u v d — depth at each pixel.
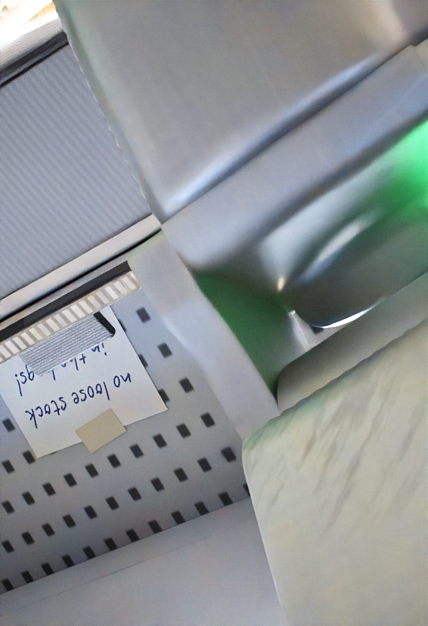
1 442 1.113
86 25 0.117
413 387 0.101
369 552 0.098
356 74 0.109
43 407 1.083
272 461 0.105
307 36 0.110
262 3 0.111
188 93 0.113
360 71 0.109
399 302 0.113
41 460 1.103
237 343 0.116
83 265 0.665
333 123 0.111
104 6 0.116
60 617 1.026
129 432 1.059
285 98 0.110
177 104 0.113
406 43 0.109
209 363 0.117
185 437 1.039
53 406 1.078
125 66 0.115
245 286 0.121
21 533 1.138
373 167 0.113
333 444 0.102
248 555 0.923
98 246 0.658
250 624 0.817
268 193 0.113
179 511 1.065
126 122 0.116
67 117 0.622
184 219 0.115
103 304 0.657
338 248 0.123
